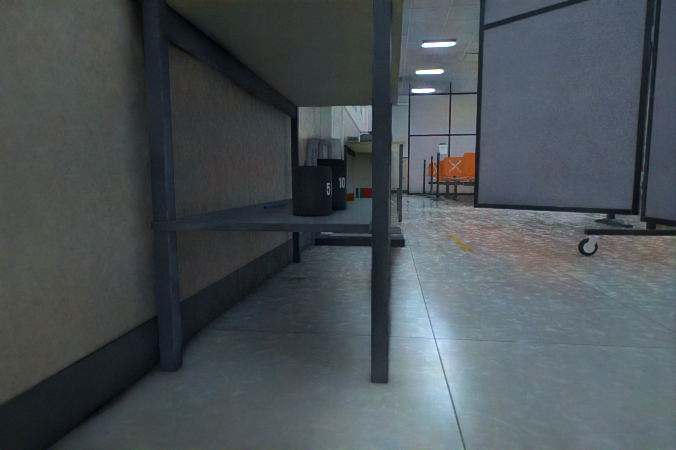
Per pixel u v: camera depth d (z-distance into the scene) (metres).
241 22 0.902
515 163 2.592
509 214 4.779
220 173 1.196
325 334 1.043
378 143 0.741
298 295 1.401
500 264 1.913
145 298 0.837
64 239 0.628
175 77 0.943
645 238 2.761
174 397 0.740
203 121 1.085
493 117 2.673
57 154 0.613
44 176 0.591
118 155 0.750
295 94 1.647
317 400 0.728
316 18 0.881
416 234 3.003
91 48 0.680
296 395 0.746
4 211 0.530
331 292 1.438
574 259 2.029
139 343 0.812
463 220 4.067
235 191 1.313
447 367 0.856
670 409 0.696
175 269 0.834
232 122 1.282
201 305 1.076
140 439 0.619
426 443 0.608
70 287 0.641
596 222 3.832
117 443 0.610
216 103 1.164
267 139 1.643
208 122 1.115
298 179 0.914
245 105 1.394
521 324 1.112
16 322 0.549
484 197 2.759
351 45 1.056
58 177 0.615
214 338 1.019
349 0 0.794
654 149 2.035
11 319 0.541
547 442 0.609
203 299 1.087
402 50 8.662
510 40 2.557
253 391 0.760
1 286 0.527
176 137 0.950
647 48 2.066
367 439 0.618
